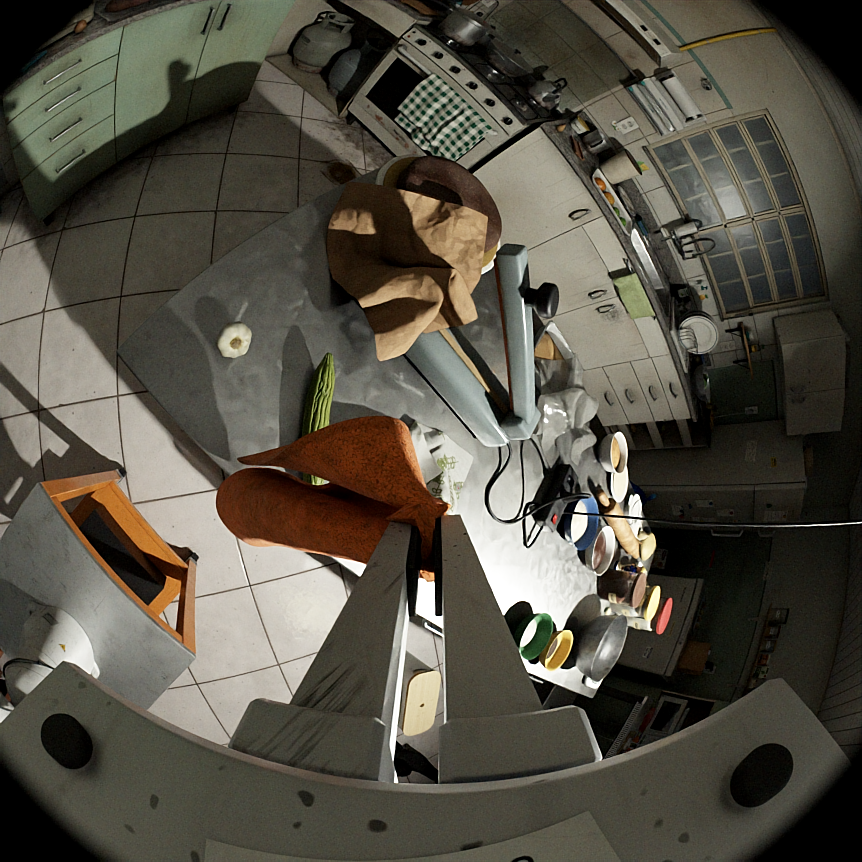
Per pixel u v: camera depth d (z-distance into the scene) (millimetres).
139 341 343
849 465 1274
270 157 1231
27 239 538
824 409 1132
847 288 737
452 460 618
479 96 1039
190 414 386
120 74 299
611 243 1366
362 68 1180
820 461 1542
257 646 1105
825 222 638
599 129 1247
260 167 1206
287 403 465
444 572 78
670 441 2361
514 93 1091
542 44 918
